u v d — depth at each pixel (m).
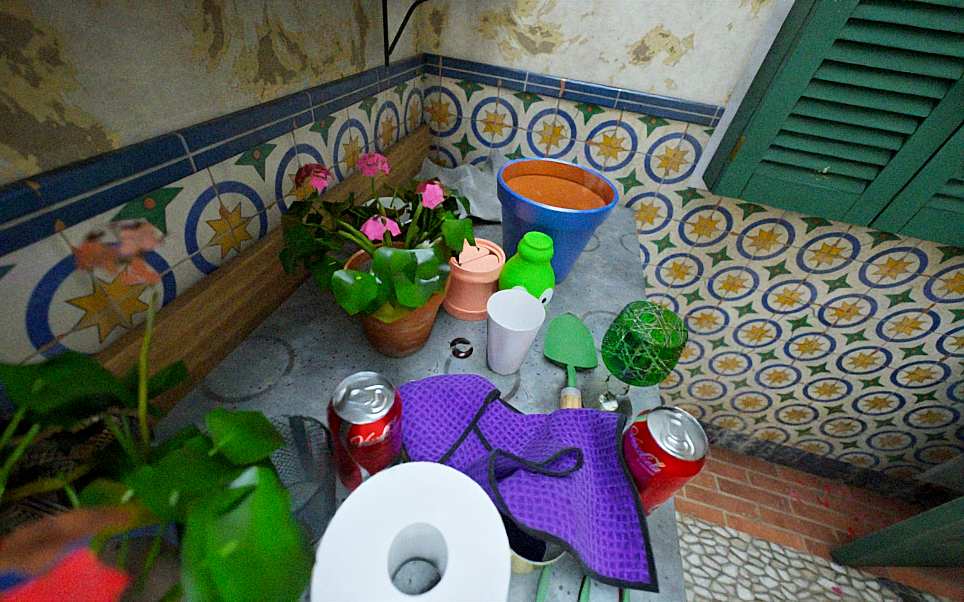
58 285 0.293
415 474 0.291
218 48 0.380
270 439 0.229
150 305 0.169
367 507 0.269
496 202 0.831
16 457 0.163
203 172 0.389
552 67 0.792
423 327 0.455
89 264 0.141
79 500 0.169
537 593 0.311
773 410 1.209
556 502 0.303
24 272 0.272
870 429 1.153
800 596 1.054
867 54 0.593
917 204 0.690
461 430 0.394
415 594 0.305
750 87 0.723
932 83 0.595
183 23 0.342
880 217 0.718
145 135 0.335
